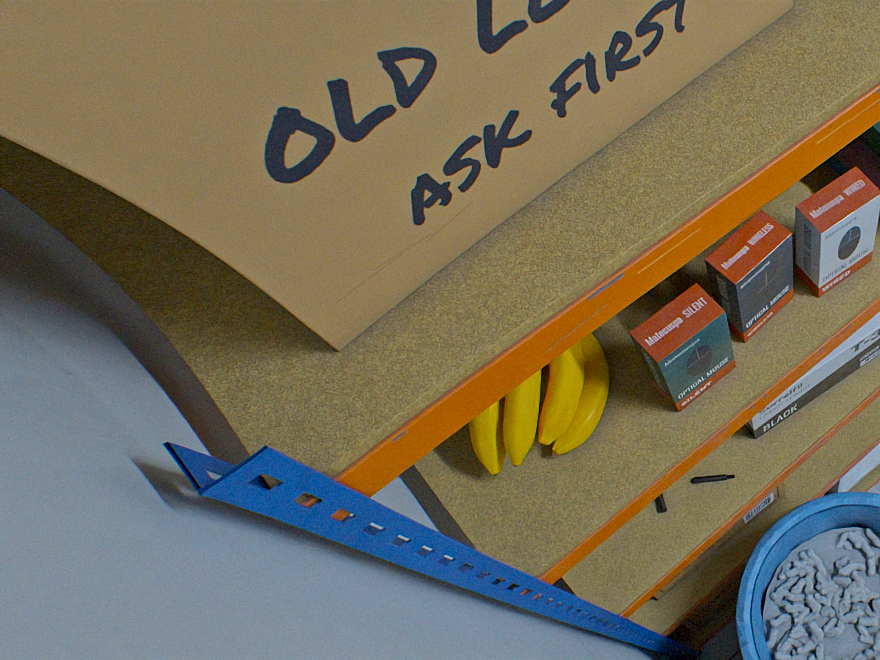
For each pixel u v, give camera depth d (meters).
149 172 0.306
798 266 0.890
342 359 0.442
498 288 0.463
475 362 0.448
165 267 0.464
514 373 0.480
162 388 0.458
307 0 0.303
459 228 0.455
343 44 0.324
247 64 0.303
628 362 0.861
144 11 0.278
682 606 1.489
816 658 1.369
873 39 0.552
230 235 0.342
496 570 0.672
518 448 0.755
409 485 0.846
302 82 0.321
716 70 0.536
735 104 0.525
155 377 0.463
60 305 0.461
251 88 0.309
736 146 0.511
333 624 0.421
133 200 0.309
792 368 0.877
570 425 0.797
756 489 1.195
